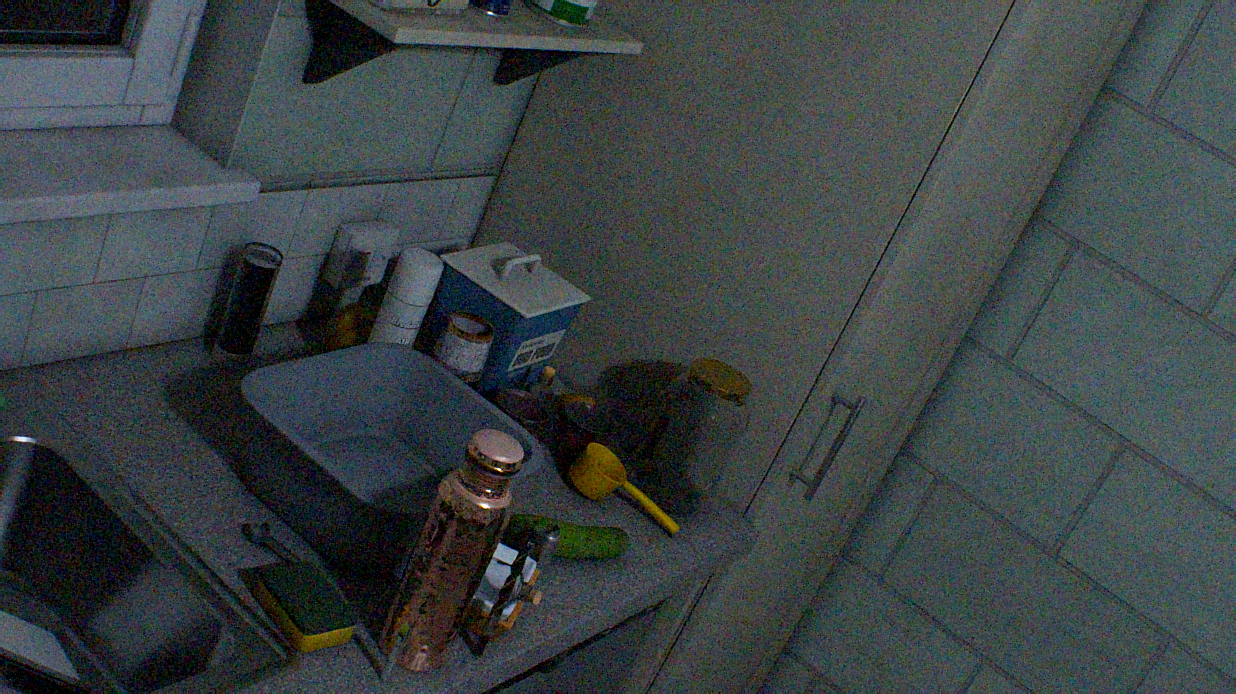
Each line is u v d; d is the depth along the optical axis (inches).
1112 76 81.22
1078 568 86.68
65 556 58.07
